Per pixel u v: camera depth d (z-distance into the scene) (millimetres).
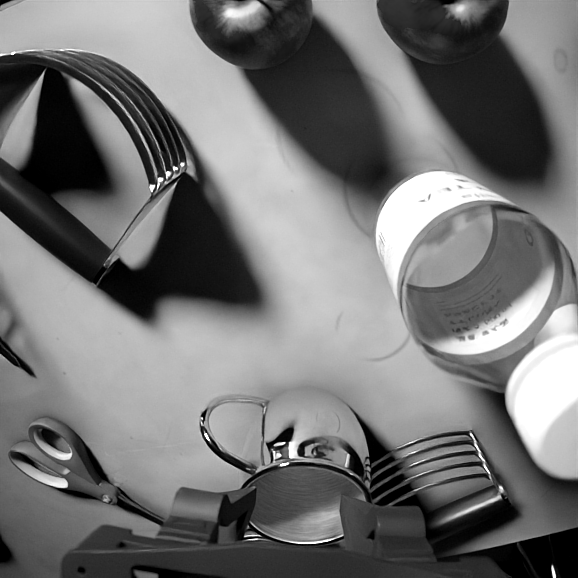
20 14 235
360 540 195
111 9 236
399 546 147
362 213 285
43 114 261
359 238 292
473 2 182
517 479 382
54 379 345
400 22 196
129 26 240
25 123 263
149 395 347
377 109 259
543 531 416
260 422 295
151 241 295
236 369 334
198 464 377
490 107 255
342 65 249
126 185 280
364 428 355
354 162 272
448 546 423
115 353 332
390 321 315
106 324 322
